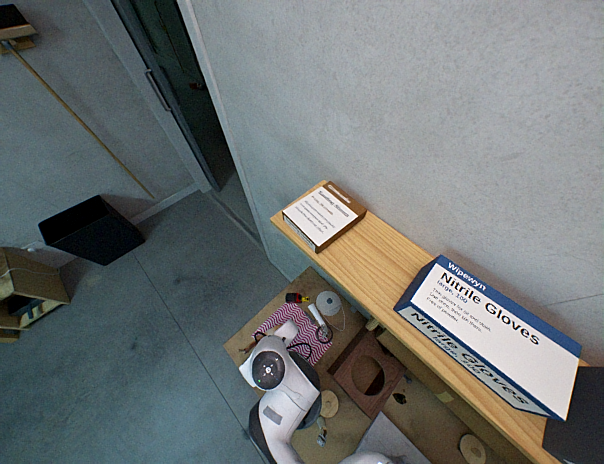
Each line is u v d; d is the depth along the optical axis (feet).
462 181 1.006
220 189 7.913
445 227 1.232
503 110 0.756
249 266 6.292
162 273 6.143
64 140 4.641
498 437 1.639
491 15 0.647
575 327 1.046
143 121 5.426
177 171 6.916
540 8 0.580
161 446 4.226
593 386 0.911
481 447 2.455
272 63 1.417
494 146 0.838
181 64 12.879
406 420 2.606
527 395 0.861
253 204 3.810
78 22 3.820
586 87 0.605
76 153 4.913
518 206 0.904
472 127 0.851
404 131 1.059
